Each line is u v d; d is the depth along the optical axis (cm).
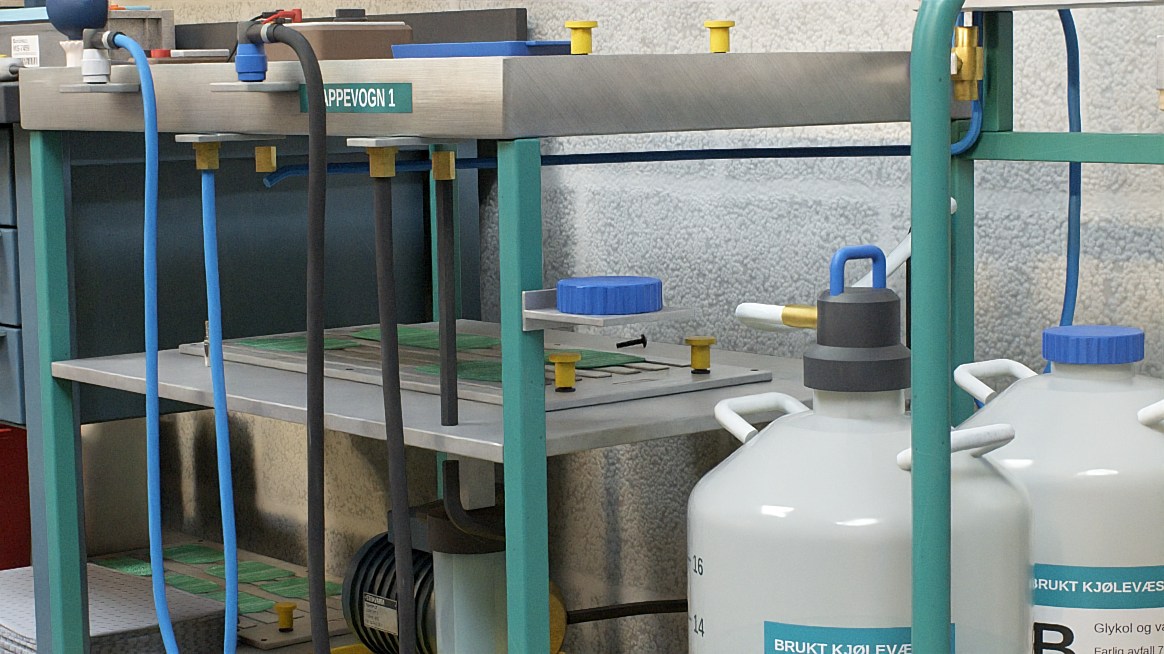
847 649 156.7
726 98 188.2
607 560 285.3
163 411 266.5
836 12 248.2
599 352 224.6
